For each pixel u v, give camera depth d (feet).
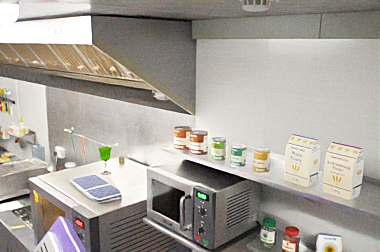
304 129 5.923
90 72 9.801
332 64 5.439
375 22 4.820
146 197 7.216
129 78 8.542
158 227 6.711
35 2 4.239
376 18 4.804
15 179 11.378
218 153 6.216
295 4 4.204
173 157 8.368
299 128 5.985
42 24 6.942
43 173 11.966
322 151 5.757
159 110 8.477
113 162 9.300
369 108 5.156
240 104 6.778
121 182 7.977
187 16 6.262
